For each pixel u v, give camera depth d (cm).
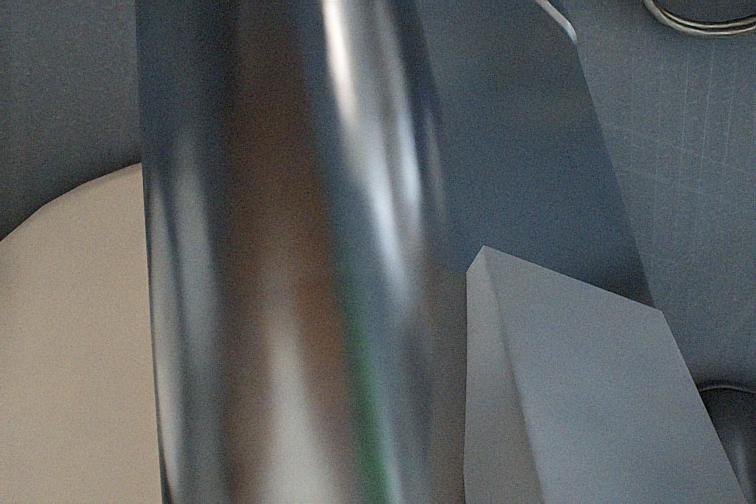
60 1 19.1
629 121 22.4
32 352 20.1
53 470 18.6
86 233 21.0
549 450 6.6
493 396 7.2
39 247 21.3
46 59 20.0
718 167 23.7
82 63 20.1
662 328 8.4
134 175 21.2
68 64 20.1
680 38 20.9
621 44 20.9
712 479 7.0
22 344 20.4
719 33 20.3
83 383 19.2
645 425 7.2
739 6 20.4
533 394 7.0
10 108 20.8
